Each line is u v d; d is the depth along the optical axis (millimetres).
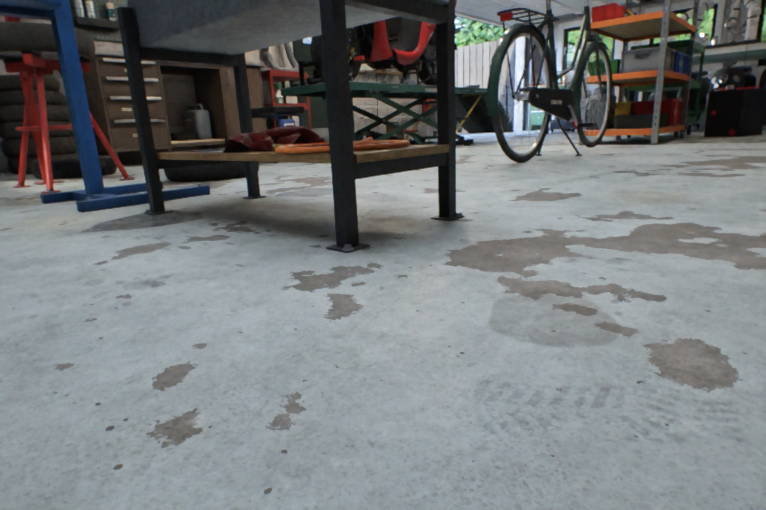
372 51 3833
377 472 321
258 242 1007
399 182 1961
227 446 355
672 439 340
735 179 1610
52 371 483
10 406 422
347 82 847
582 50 3030
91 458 348
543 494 296
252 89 4751
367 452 341
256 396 420
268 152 1112
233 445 356
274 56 5487
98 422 392
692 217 1057
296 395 419
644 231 950
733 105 4181
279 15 1048
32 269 875
